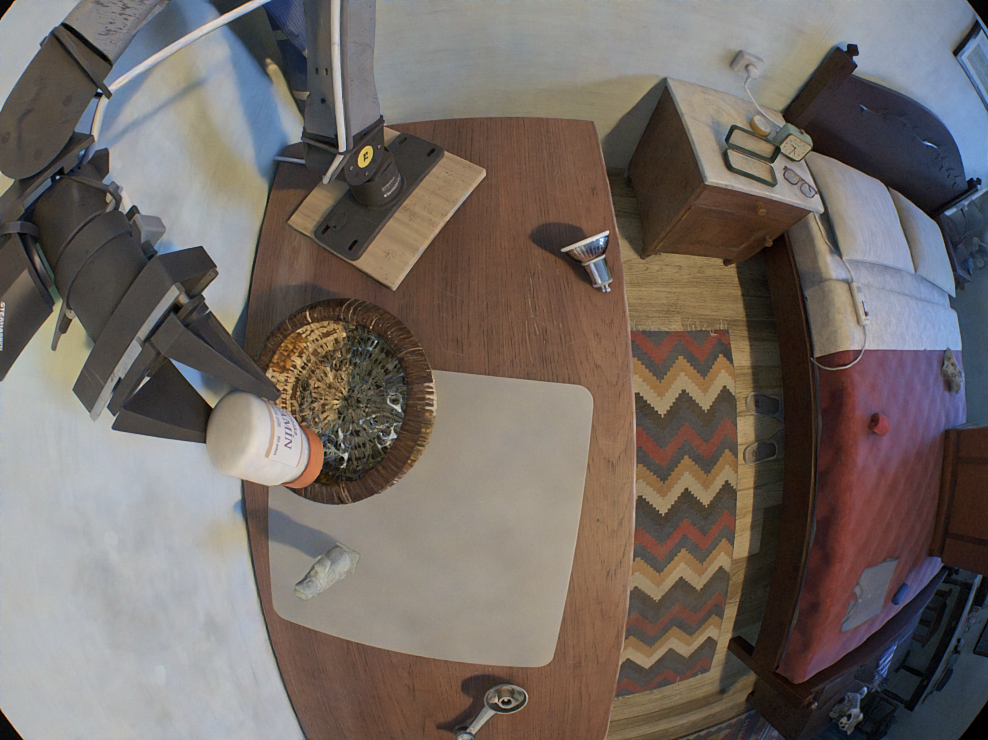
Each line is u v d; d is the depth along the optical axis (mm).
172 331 131
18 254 60
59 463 139
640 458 1241
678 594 1162
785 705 747
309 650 378
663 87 871
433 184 450
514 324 437
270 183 486
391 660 379
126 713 88
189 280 147
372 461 403
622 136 1150
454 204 446
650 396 1274
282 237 460
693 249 1194
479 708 365
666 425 1258
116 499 201
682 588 1165
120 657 127
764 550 1177
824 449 840
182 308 145
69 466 151
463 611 388
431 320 439
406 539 402
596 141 475
